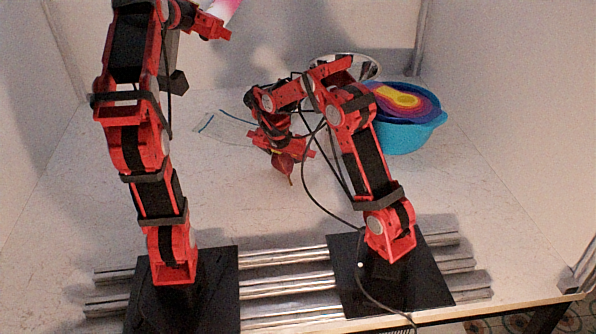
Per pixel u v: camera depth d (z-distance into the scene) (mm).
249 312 883
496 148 1205
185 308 840
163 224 748
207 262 929
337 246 971
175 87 871
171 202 728
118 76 637
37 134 1253
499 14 1125
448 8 1404
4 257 1008
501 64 1140
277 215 1104
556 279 932
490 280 934
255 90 994
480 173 1223
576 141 897
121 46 630
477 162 1263
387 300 846
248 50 1574
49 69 1367
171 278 804
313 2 1495
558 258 977
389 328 901
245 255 965
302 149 1128
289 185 1197
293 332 846
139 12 678
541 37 972
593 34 822
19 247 1032
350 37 1596
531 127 1041
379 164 823
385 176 830
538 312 1007
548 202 1006
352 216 1097
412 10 1561
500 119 1171
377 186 819
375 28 1586
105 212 1124
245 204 1139
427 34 1589
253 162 1282
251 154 1314
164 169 664
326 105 791
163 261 783
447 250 1003
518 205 1117
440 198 1144
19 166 1140
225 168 1262
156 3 679
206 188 1193
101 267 981
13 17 1178
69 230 1075
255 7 1479
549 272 947
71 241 1045
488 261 975
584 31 844
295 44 1584
